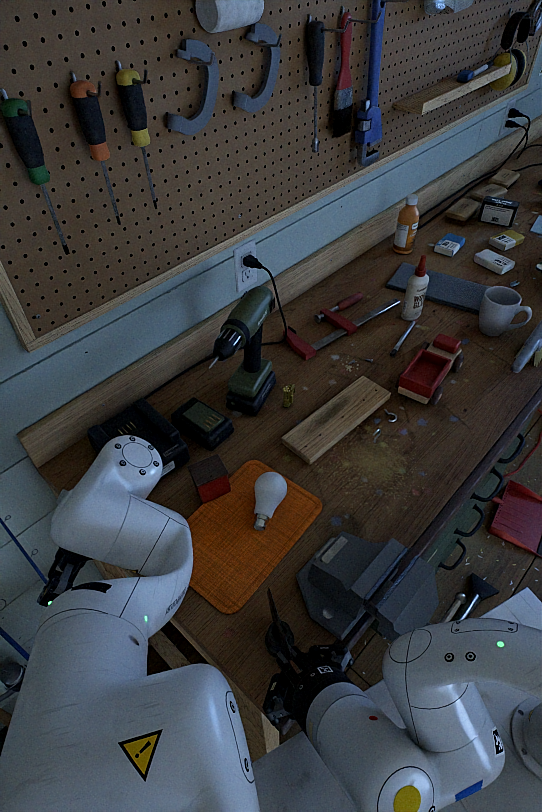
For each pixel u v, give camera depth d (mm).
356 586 697
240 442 1043
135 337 1058
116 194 840
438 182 1687
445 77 1403
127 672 339
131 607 394
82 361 987
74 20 672
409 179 1580
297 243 1314
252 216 1105
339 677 561
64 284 850
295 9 923
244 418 1088
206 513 924
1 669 1175
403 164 1510
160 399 1132
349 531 897
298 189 1175
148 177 837
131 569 532
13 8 617
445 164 1709
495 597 1719
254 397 1077
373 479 973
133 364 1080
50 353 925
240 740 303
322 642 769
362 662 1586
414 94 1324
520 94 1880
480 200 1723
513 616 950
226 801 272
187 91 844
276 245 1254
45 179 709
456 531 1419
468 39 1395
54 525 499
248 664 750
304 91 1038
